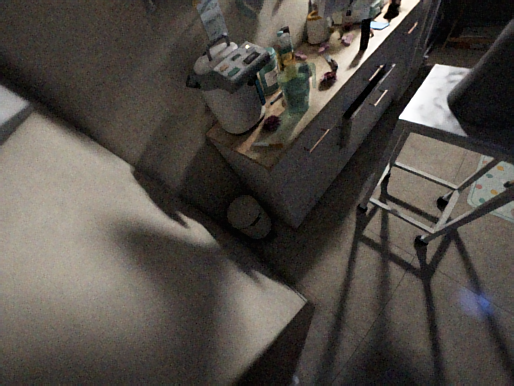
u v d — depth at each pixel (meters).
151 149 0.714
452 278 0.858
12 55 0.344
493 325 0.708
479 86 0.399
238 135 0.738
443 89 0.529
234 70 0.467
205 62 0.515
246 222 1.068
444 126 0.469
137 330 0.145
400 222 1.089
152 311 0.176
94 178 0.332
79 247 0.170
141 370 0.118
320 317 0.998
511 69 0.333
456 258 0.891
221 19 0.641
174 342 0.163
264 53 0.484
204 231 0.692
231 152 0.792
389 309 0.901
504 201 0.468
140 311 0.165
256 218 1.077
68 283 0.130
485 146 0.412
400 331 0.837
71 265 0.146
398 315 0.873
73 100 0.469
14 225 0.129
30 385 0.071
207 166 0.972
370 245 1.090
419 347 0.777
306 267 1.163
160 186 0.786
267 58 0.491
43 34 0.363
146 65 0.558
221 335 0.225
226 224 1.384
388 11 0.810
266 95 0.827
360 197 1.261
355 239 1.139
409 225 1.061
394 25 0.776
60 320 0.104
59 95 0.441
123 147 0.634
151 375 0.120
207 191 1.065
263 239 1.367
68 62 0.421
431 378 0.705
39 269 0.119
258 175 0.788
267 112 0.755
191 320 0.209
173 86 0.653
